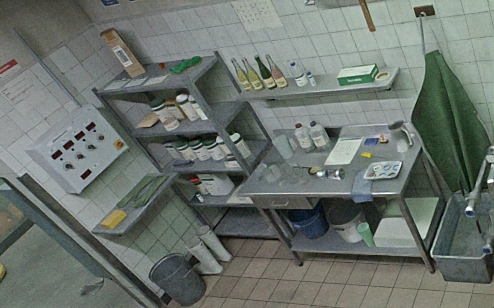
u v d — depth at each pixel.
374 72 3.208
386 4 2.980
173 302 4.234
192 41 3.564
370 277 3.879
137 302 4.349
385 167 3.365
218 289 4.211
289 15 3.207
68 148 3.397
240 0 3.220
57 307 4.576
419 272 3.791
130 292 4.096
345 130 3.746
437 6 2.906
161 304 4.170
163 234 4.203
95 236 3.683
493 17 2.866
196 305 4.137
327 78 3.395
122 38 3.603
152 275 4.021
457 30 2.979
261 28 3.330
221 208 4.783
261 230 4.450
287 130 3.907
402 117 3.554
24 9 3.284
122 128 3.886
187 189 4.430
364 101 3.542
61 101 3.481
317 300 3.844
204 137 4.270
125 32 3.668
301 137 3.674
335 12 3.106
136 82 3.569
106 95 3.774
